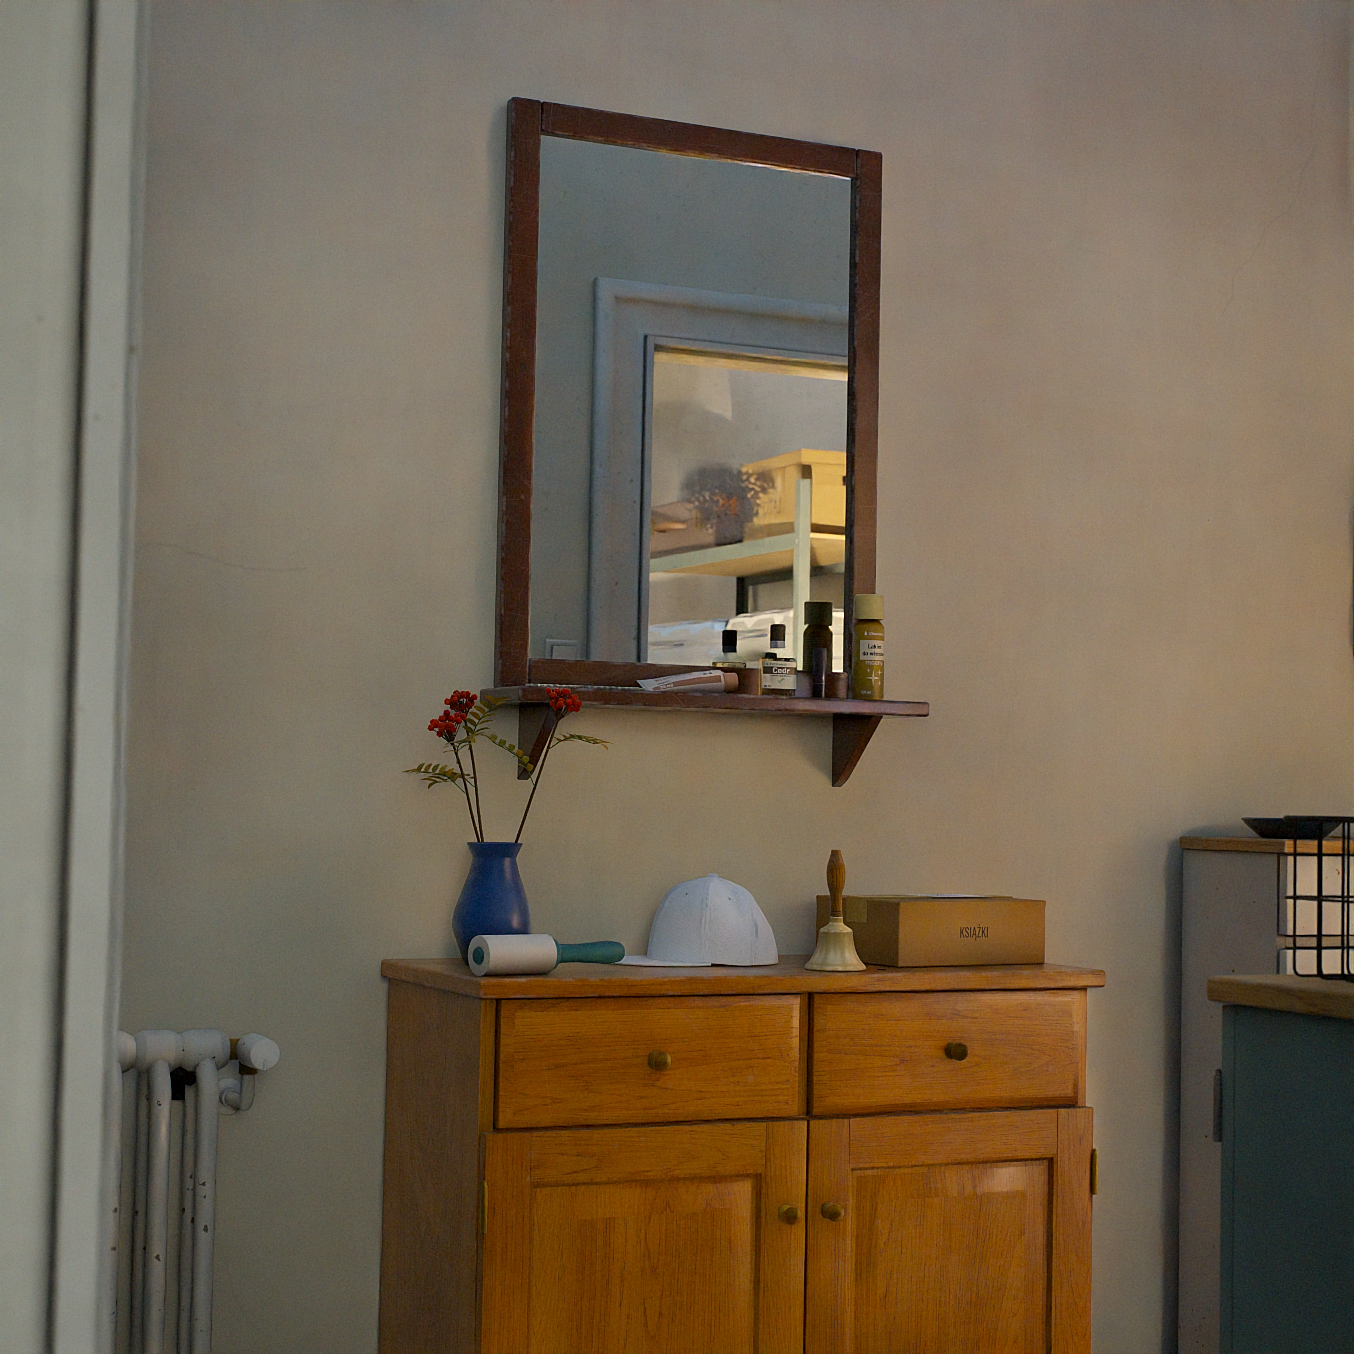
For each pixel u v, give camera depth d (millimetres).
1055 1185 3342
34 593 1113
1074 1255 3350
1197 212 3985
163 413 3238
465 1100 3047
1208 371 3983
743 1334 3136
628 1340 3061
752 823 3594
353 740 3334
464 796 3401
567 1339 3026
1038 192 3852
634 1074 3079
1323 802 4054
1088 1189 3364
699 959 3294
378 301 3373
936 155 3773
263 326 3301
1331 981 2083
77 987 1102
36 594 1113
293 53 3333
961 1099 3285
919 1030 3260
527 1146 3010
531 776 3445
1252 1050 2084
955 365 3774
